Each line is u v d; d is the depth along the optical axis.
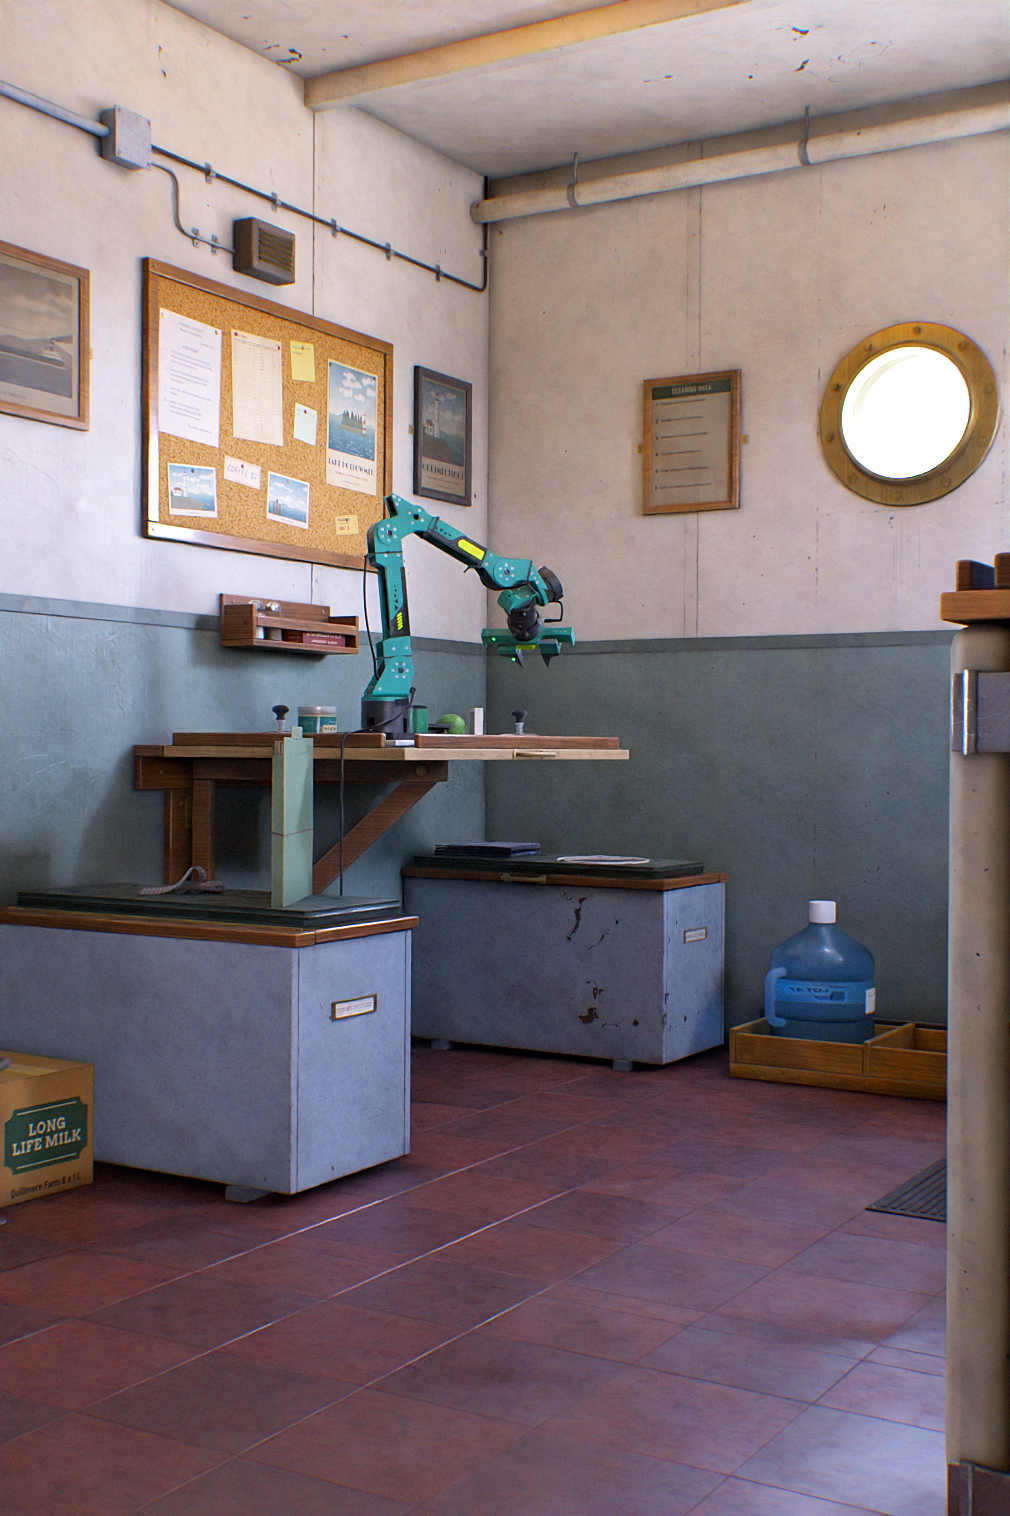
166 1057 2.915
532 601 3.407
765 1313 2.280
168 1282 2.395
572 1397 1.982
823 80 3.937
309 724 3.747
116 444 3.445
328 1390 1.998
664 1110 3.548
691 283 4.329
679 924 4.013
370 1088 2.966
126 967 2.962
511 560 3.386
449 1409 1.943
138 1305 2.297
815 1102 3.641
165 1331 2.195
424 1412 1.934
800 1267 2.484
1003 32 3.675
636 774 4.412
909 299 4.044
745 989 4.258
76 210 3.349
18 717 3.231
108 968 2.983
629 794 4.422
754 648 4.240
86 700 3.380
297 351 3.916
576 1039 4.058
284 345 3.877
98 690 3.407
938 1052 3.963
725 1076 3.921
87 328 3.352
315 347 3.974
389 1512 1.684
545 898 4.101
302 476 3.936
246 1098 2.826
